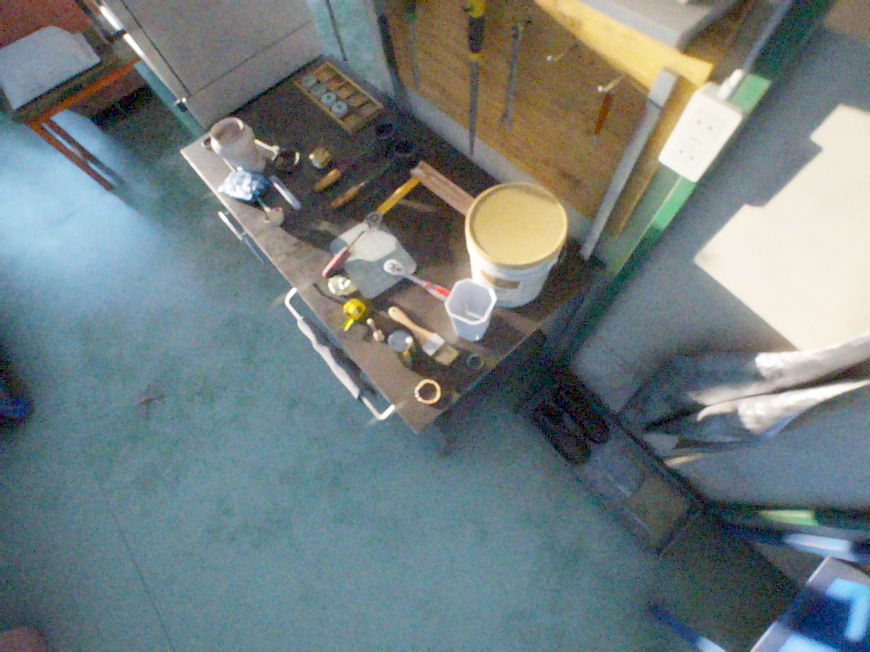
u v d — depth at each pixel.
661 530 1.485
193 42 1.218
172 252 2.250
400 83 1.232
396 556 1.566
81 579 1.660
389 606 1.507
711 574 1.436
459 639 1.445
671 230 0.795
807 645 0.948
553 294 1.012
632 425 1.288
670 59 0.573
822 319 0.672
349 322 1.035
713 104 0.546
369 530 1.611
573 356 1.578
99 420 1.917
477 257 0.866
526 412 1.705
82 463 1.846
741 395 0.819
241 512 1.690
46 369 2.055
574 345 1.429
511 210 0.846
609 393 1.544
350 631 1.490
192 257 2.222
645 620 1.408
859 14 0.443
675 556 1.468
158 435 1.857
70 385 2.005
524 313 1.002
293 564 1.595
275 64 1.416
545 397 1.720
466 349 0.983
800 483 1.003
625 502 1.535
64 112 2.822
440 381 0.960
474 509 1.598
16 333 2.159
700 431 0.903
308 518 1.653
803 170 0.551
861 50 0.434
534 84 0.798
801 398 0.680
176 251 2.250
